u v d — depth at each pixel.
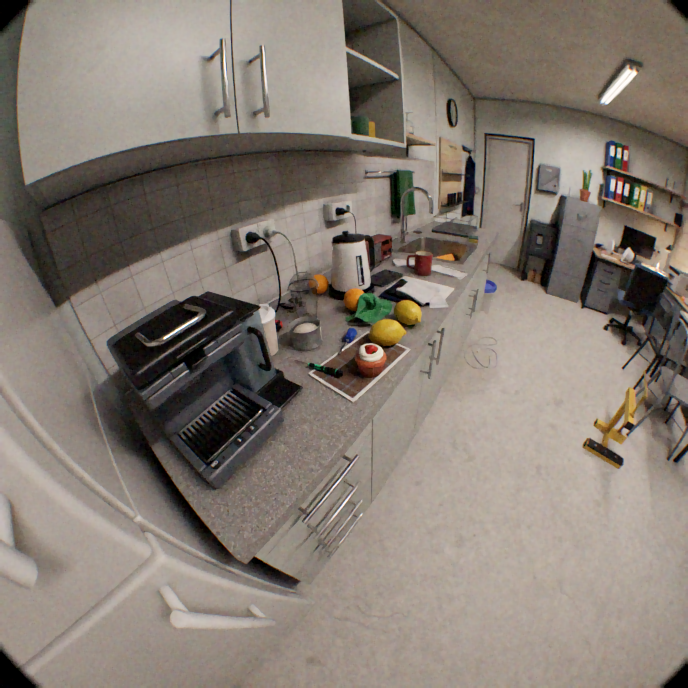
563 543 0.822
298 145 0.732
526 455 1.294
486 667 0.455
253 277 0.927
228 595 0.287
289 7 0.309
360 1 0.481
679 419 1.098
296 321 0.783
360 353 0.618
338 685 0.476
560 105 1.941
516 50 1.086
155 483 0.426
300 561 0.617
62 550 0.089
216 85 0.319
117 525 0.148
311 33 0.394
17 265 0.184
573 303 2.777
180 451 0.430
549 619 0.543
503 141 2.845
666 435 1.053
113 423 0.427
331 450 0.486
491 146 2.991
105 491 0.178
